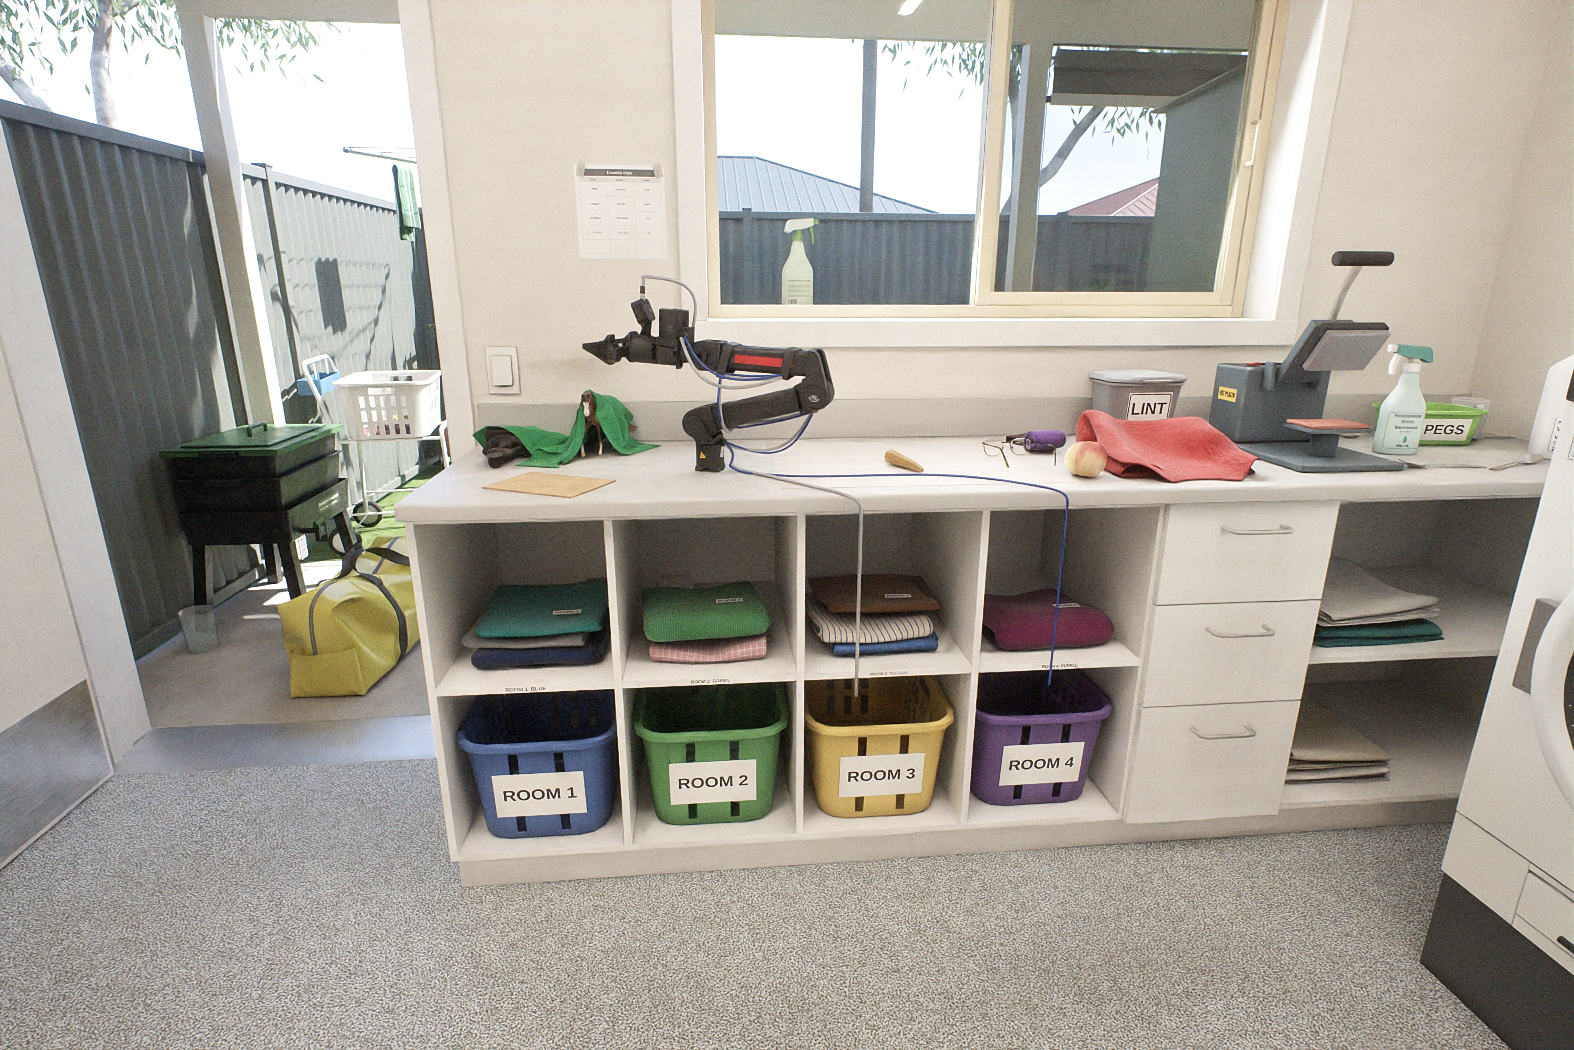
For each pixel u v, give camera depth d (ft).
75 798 6.812
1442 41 6.669
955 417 7.085
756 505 5.085
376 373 14.158
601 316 6.618
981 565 5.497
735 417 5.600
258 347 11.353
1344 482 5.506
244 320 11.238
